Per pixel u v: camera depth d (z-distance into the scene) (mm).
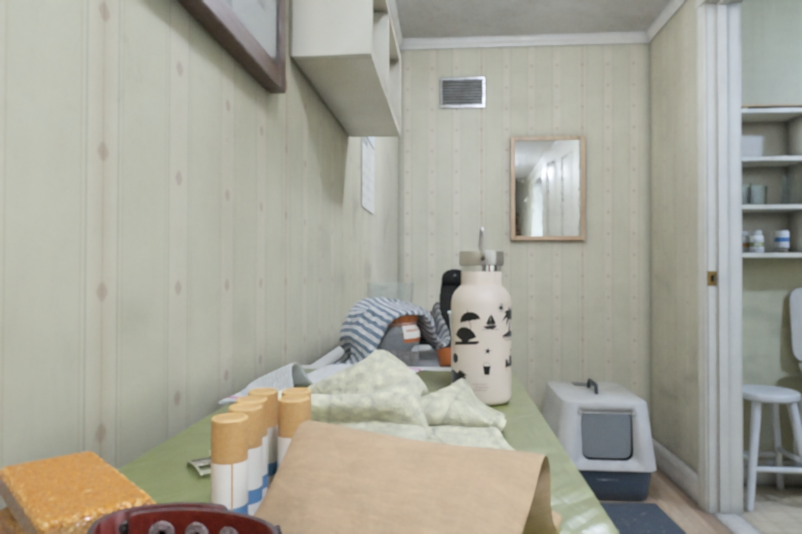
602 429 2456
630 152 3041
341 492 283
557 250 3065
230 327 731
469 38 3090
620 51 3052
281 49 864
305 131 1112
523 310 3075
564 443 2462
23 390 375
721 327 2330
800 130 2552
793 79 2655
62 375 413
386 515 266
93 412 449
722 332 2330
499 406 660
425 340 1257
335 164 1406
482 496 268
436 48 3123
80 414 434
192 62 622
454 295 685
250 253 805
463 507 263
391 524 262
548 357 3062
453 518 259
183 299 602
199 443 515
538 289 3070
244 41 708
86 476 294
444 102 3114
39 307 390
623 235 3039
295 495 293
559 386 2795
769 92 2663
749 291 2659
